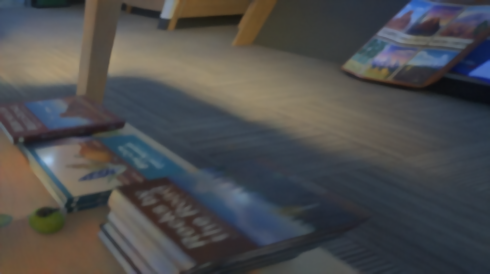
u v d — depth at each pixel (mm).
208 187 309
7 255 380
